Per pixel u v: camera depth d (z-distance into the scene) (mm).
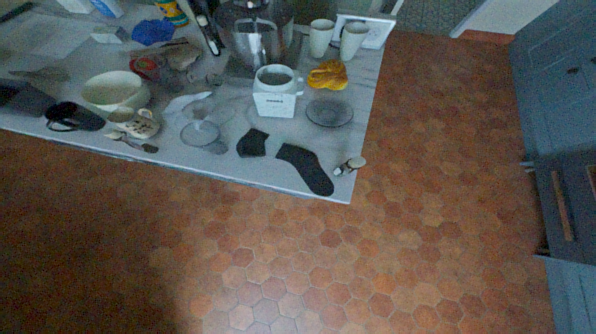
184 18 694
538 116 1402
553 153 1243
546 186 1201
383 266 1151
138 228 1251
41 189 1366
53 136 518
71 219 1278
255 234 1231
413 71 1817
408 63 1862
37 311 1073
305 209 1293
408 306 1069
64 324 1048
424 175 1387
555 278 1087
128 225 1260
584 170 1064
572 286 980
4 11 722
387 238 1215
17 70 624
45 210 1304
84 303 1086
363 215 1274
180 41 649
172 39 641
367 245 1199
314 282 1120
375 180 1374
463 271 1137
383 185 1358
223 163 482
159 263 1167
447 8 2232
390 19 553
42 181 1390
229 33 412
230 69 567
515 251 1179
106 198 1335
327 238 1218
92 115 489
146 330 1035
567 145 1196
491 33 1894
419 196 1324
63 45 673
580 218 1017
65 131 490
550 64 1447
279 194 1337
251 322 1045
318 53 616
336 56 640
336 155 488
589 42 1265
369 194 1332
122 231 1244
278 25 516
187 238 1224
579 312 932
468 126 1557
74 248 1205
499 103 1652
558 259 1060
